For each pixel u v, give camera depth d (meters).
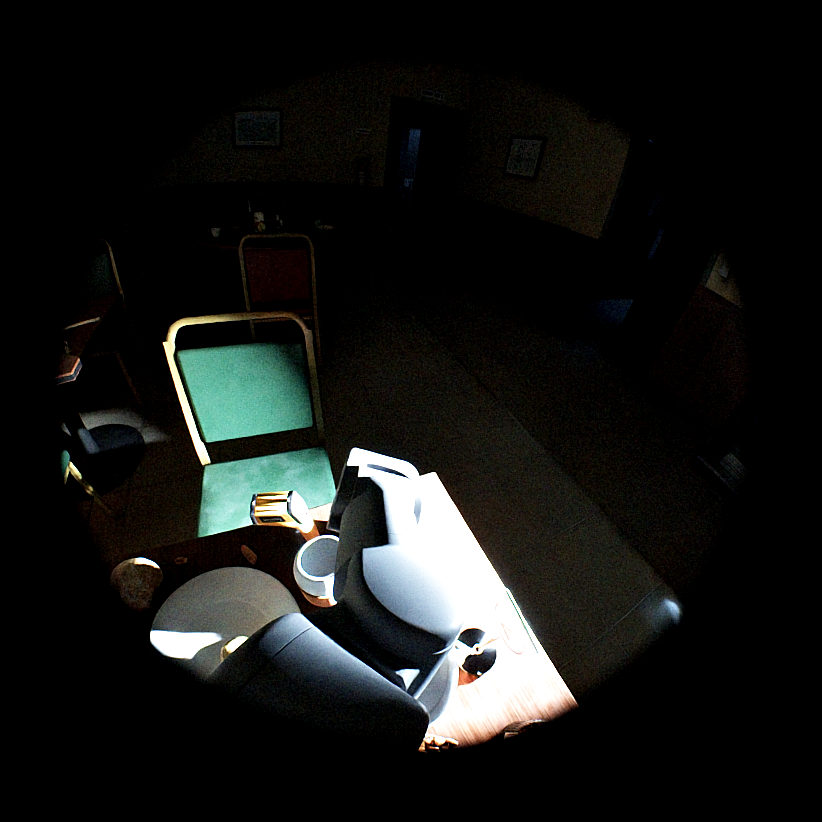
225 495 0.899
